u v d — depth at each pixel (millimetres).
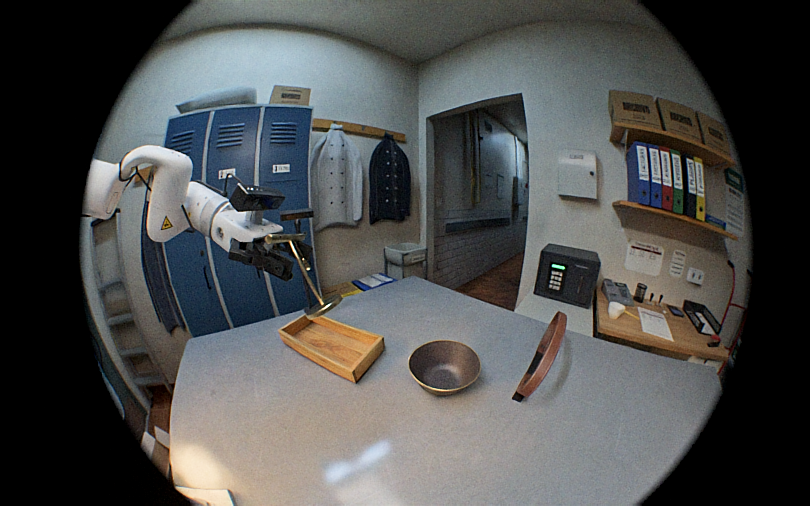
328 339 533
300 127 804
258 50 558
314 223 1225
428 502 126
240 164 638
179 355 545
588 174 811
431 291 910
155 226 101
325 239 1392
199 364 275
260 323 568
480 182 2713
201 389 206
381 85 1381
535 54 778
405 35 1056
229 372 310
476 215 2829
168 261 412
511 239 4131
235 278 717
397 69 1430
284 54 722
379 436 261
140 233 324
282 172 809
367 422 290
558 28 506
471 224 2720
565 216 1041
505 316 673
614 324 536
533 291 1061
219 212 193
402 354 507
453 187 2346
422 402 349
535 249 1240
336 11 613
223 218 189
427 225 1994
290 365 412
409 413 320
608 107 574
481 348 517
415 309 753
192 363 261
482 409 316
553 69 749
